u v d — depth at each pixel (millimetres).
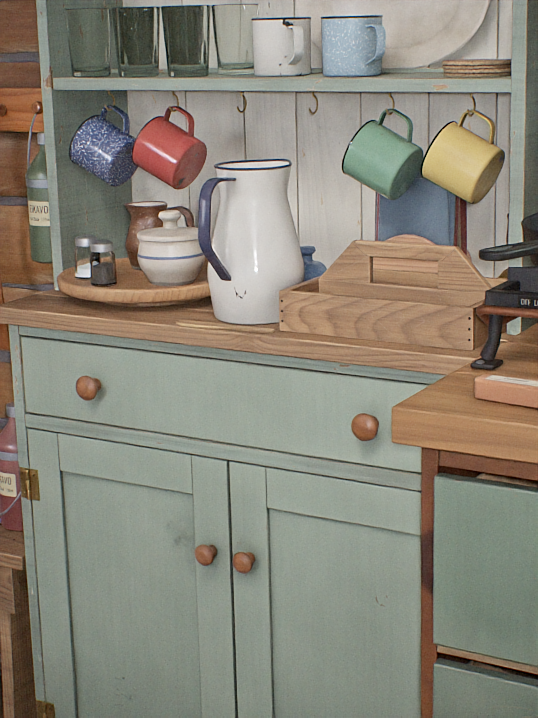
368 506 1848
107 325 1977
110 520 2096
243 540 1967
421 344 1768
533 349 1651
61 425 2094
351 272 1903
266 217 1882
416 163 1887
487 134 1968
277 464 1908
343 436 1843
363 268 1892
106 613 2143
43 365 2085
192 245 2017
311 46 2079
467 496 1440
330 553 1904
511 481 1598
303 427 1872
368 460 1832
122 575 2108
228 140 2190
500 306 1525
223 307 1918
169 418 1986
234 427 1931
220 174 1891
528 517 1410
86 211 2208
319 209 2134
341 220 2119
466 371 1559
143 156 2049
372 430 1786
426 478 1481
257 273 1882
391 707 1910
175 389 1968
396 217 1992
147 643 2113
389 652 1891
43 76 2105
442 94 1989
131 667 2142
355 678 1930
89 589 2150
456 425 1393
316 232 2146
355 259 1896
